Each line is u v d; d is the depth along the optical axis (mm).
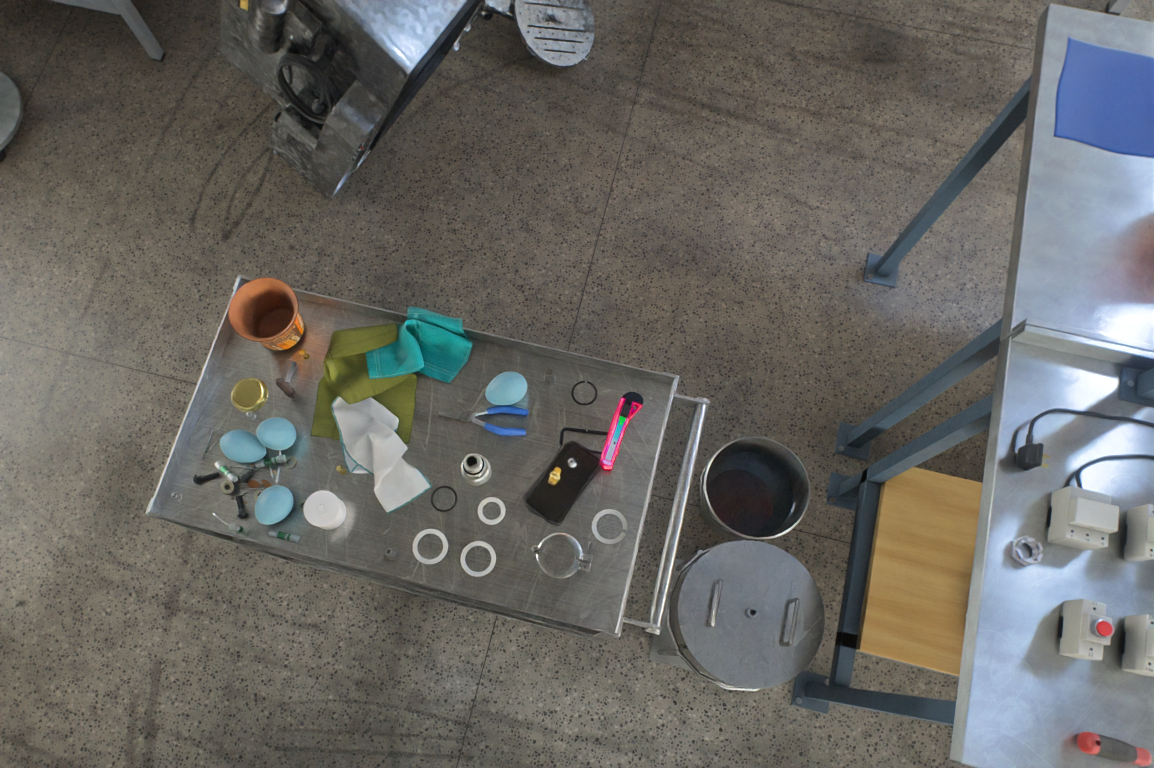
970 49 2372
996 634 1112
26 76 2415
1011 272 1277
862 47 2381
